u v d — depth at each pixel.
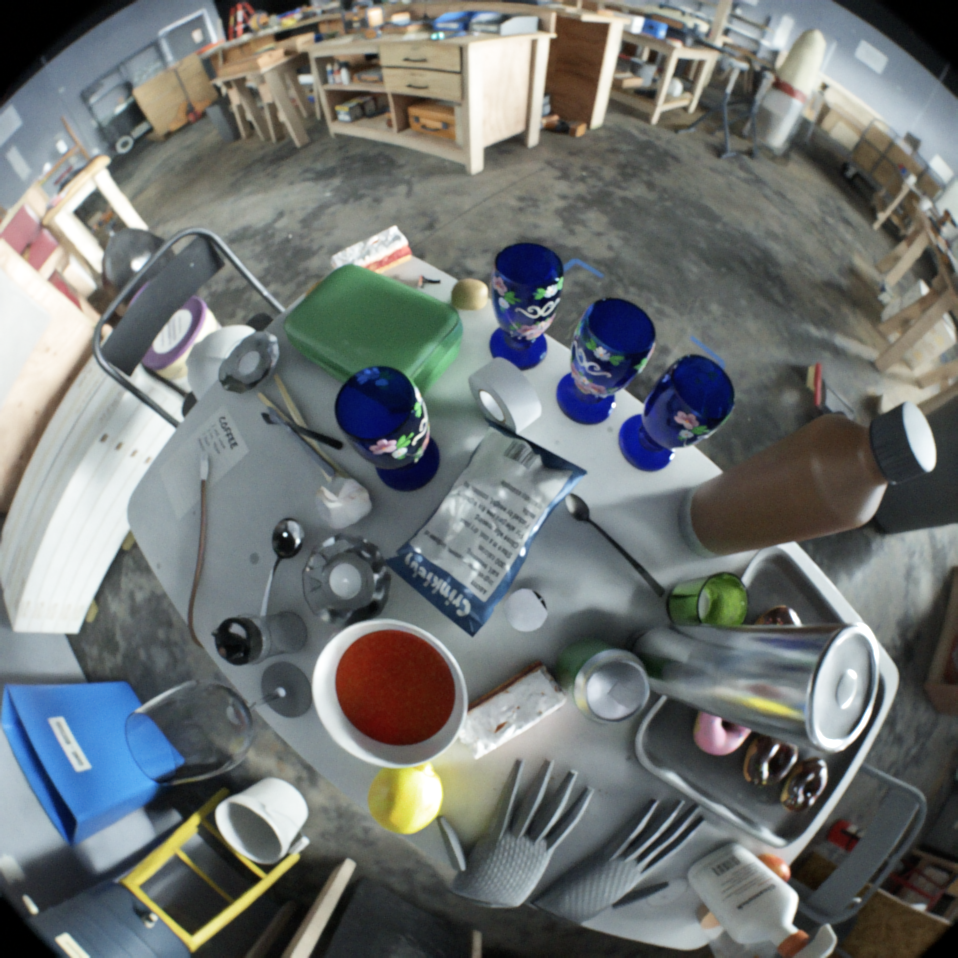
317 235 1.493
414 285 0.507
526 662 0.390
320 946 0.467
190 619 0.375
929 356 1.245
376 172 1.633
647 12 1.106
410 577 0.399
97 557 0.988
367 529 0.422
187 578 0.402
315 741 0.361
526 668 0.383
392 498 0.431
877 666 0.127
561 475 0.381
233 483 0.433
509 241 1.466
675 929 0.274
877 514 1.172
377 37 0.931
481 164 1.587
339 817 0.926
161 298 0.591
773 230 1.627
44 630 0.777
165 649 1.038
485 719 0.340
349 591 0.382
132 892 0.264
